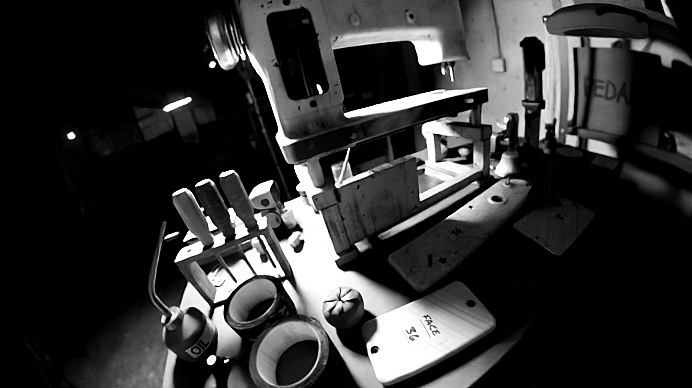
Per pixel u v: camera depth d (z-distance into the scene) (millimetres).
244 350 238
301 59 311
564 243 251
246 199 304
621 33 136
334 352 201
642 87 267
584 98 500
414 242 351
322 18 272
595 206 285
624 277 469
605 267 530
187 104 15532
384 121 332
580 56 452
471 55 1268
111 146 5810
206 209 282
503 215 345
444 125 519
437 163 614
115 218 2297
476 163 472
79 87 4039
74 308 1084
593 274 591
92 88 4791
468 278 272
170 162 4726
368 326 236
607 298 475
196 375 199
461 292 244
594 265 587
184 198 264
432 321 220
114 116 6213
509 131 450
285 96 289
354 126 315
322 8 268
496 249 301
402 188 374
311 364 213
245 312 290
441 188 433
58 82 1282
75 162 1576
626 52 278
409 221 431
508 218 344
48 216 1694
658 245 356
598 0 279
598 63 398
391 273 321
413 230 402
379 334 223
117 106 6446
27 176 1305
